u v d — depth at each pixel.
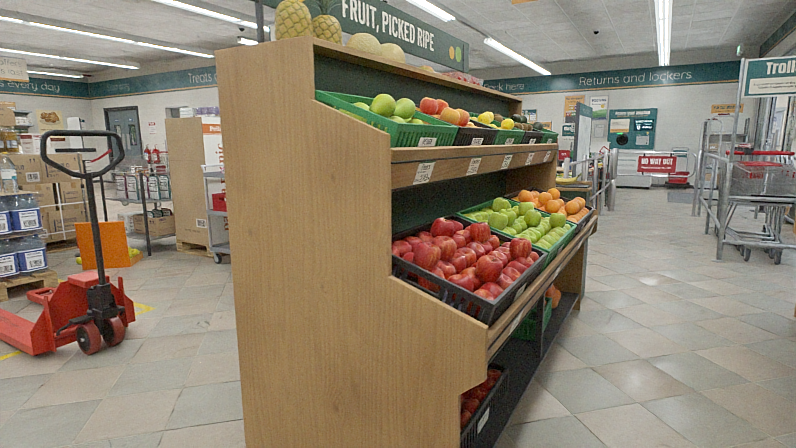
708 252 4.628
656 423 1.838
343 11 1.900
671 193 9.728
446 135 1.457
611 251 4.695
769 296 3.318
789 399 2.002
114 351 2.505
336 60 1.463
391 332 1.233
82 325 2.432
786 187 4.397
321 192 1.280
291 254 1.381
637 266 4.129
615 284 3.617
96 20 7.469
